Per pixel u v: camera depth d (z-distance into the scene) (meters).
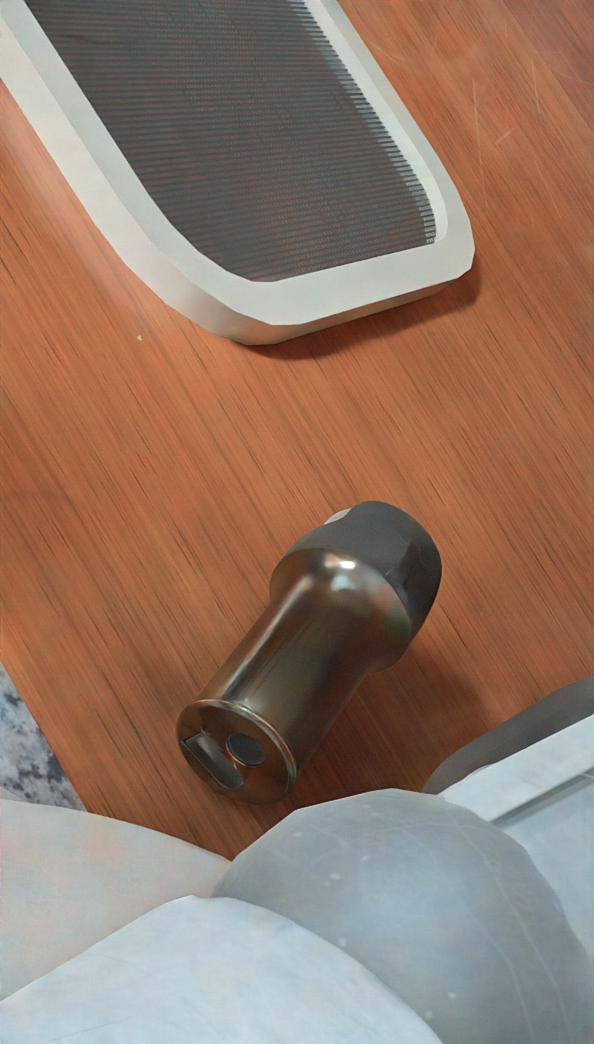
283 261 0.380
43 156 0.335
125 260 0.337
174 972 0.062
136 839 0.195
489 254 0.485
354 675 0.279
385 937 0.066
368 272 0.400
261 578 0.317
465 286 0.460
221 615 0.302
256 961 0.063
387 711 0.326
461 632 0.362
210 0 0.431
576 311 0.514
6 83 0.338
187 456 0.319
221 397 0.339
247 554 0.317
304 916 0.067
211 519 0.315
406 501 0.374
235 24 0.425
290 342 0.372
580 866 0.071
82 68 0.358
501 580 0.388
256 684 0.265
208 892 0.197
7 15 0.337
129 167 0.342
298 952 0.064
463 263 0.446
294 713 0.264
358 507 0.298
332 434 0.365
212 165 0.378
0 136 0.328
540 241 0.522
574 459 0.455
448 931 0.067
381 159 0.452
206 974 0.062
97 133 0.339
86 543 0.284
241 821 0.277
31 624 0.264
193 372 0.336
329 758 0.304
